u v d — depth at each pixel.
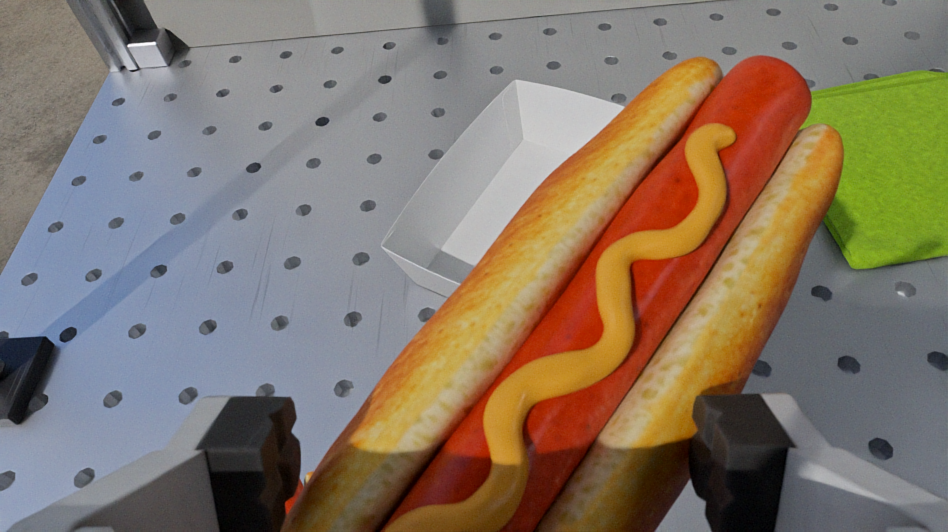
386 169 0.545
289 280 0.485
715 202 0.121
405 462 0.111
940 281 0.430
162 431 0.421
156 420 0.427
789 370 0.404
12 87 2.256
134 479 0.093
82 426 0.429
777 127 0.134
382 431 0.114
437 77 0.622
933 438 0.371
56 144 2.044
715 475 0.108
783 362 0.407
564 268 0.126
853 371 0.410
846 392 0.392
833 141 0.138
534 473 0.108
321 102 0.607
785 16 0.615
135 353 0.460
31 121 2.128
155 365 0.452
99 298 0.493
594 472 0.111
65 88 2.220
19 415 0.434
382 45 0.651
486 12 0.650
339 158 0.559
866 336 0.412
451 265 0.477
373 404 0.124
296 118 0.596
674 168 0.130
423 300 0.462
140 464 0.097
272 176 0.554
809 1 0.625
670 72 0.148
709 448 0.110
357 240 0.502
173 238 0.522
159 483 0.094
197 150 0.583
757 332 0.128
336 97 0.609
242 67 0.652
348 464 0.112
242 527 0.105
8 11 2.574
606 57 0.605
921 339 0.407
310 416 0.417
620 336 0.113
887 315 0.419
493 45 0.633
